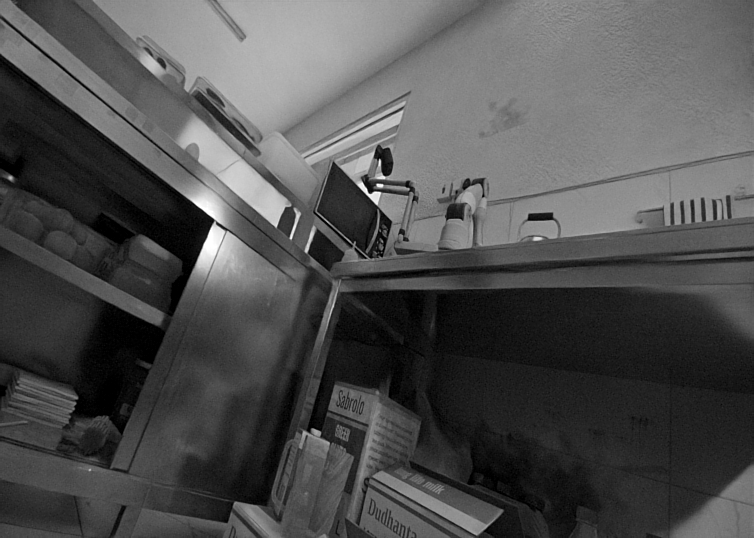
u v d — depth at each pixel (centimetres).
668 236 60.1
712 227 56.2
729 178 116.1
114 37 122.6
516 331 116.2
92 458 91.1
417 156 241.6
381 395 103.2
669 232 60.2
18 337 128.0
